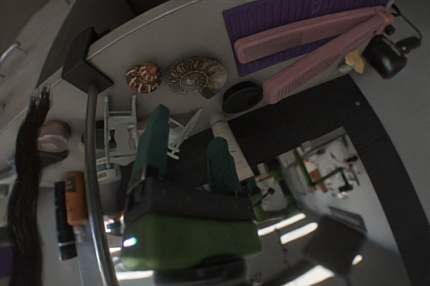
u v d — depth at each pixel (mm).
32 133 80
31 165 72
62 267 372
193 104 329
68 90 168
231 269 75
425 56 479
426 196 326
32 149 78
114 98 224
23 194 62
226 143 193
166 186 89
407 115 416
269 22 208
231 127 452
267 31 214
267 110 456
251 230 118
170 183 93
